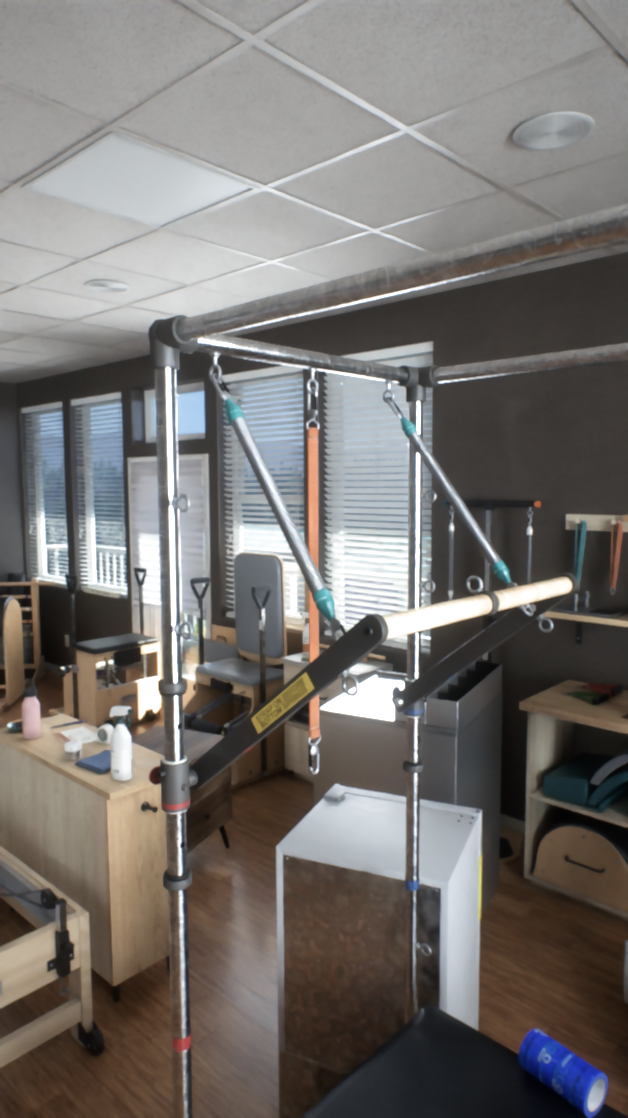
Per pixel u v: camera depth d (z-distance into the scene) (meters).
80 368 6.560
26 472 7.553
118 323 4.747
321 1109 1.419
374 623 0.948
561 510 3.615
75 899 2.744
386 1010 1.942
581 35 1.713
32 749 2.941
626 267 3.322
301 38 1.721
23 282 3.769
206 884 3.421
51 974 2.322
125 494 6.243
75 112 2.047
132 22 1.656
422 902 1.874
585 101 2.011
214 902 3.274
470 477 3.950
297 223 2.941
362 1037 1.977
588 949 2.929
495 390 3.811
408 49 1.766
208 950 2.937
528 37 1.720
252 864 3.599
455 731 2.721
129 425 6.126
